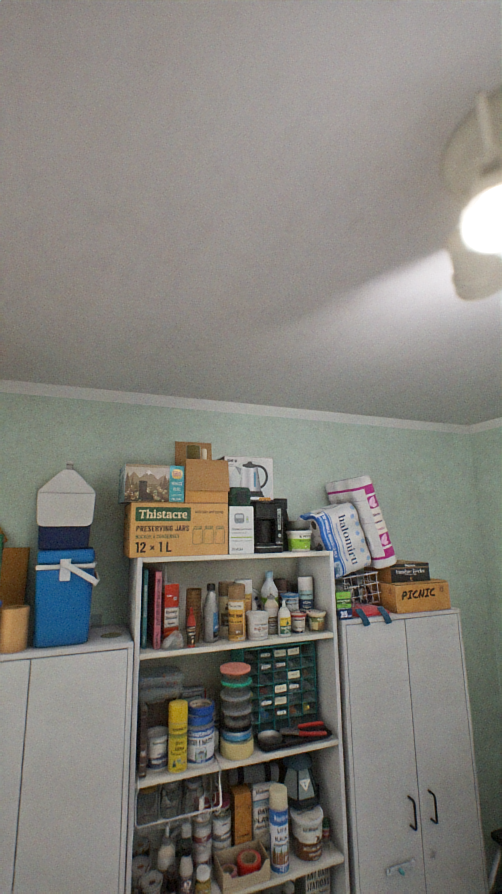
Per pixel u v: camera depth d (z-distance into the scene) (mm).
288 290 1051
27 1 469
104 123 613
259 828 1503
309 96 577
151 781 1312
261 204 770
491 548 2310
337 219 810
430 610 1792
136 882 1322
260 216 800
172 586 1542
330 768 1588
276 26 496
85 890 1189
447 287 1045
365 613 1685
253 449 1971
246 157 672
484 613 2273
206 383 1718
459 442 2444
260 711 1641
